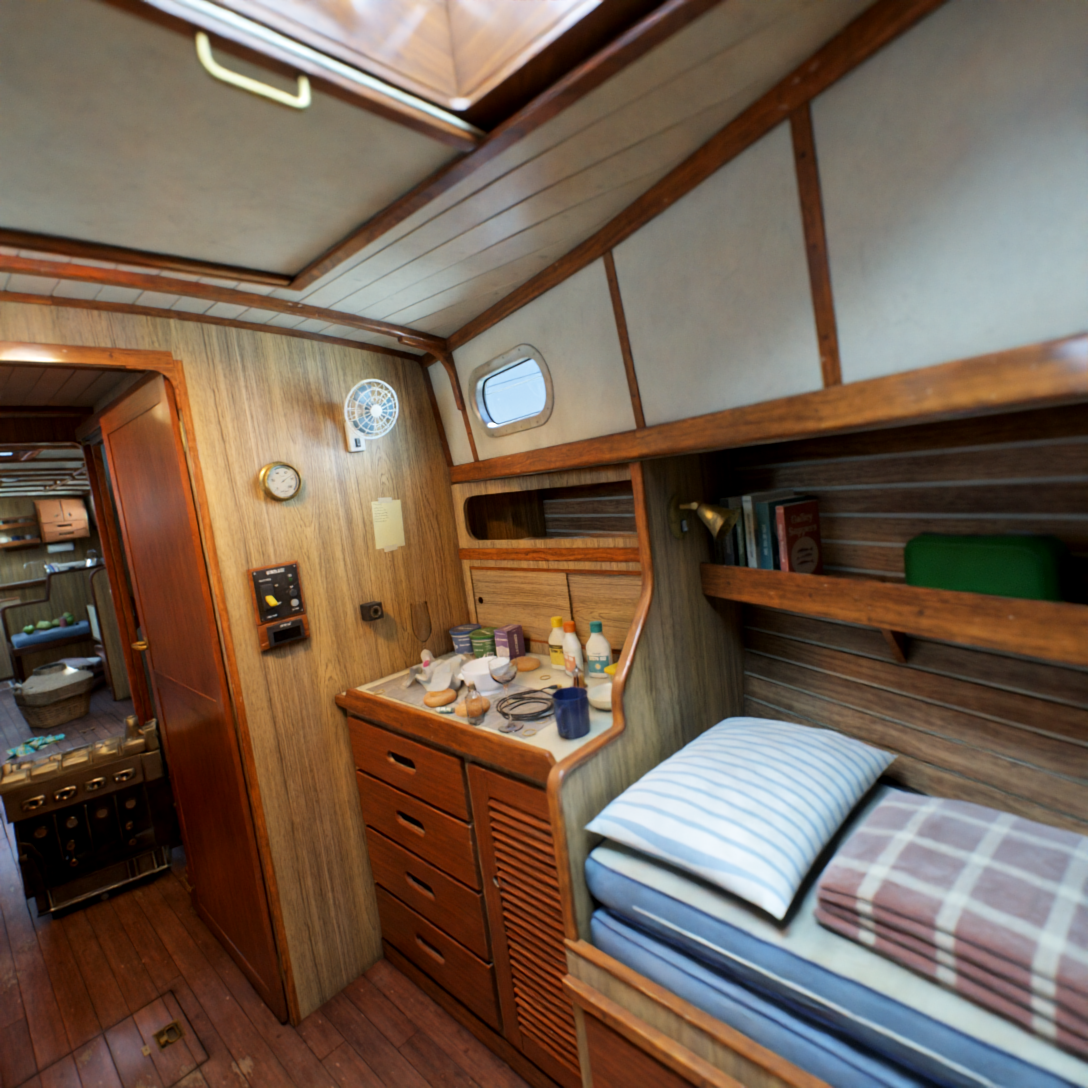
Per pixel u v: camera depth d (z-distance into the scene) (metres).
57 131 0.623
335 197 0.828
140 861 2.324
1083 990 0.597
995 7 0.541
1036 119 0.540
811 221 0.751
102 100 0.586
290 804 1.626
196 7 0.493
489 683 1.551
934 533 1.008
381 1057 1.501
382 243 1.161
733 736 1.155
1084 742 0.928
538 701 1.476
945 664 1.104
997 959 0.651
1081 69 0.505
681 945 0.911
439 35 0.678
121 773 2.299
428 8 0.668
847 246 0.725
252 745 1.557
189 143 0.670
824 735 1.134
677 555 1.314
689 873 0.957
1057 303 0.566
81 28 0.499
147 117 0.619
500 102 0.690
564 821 1.013
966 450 1.040
